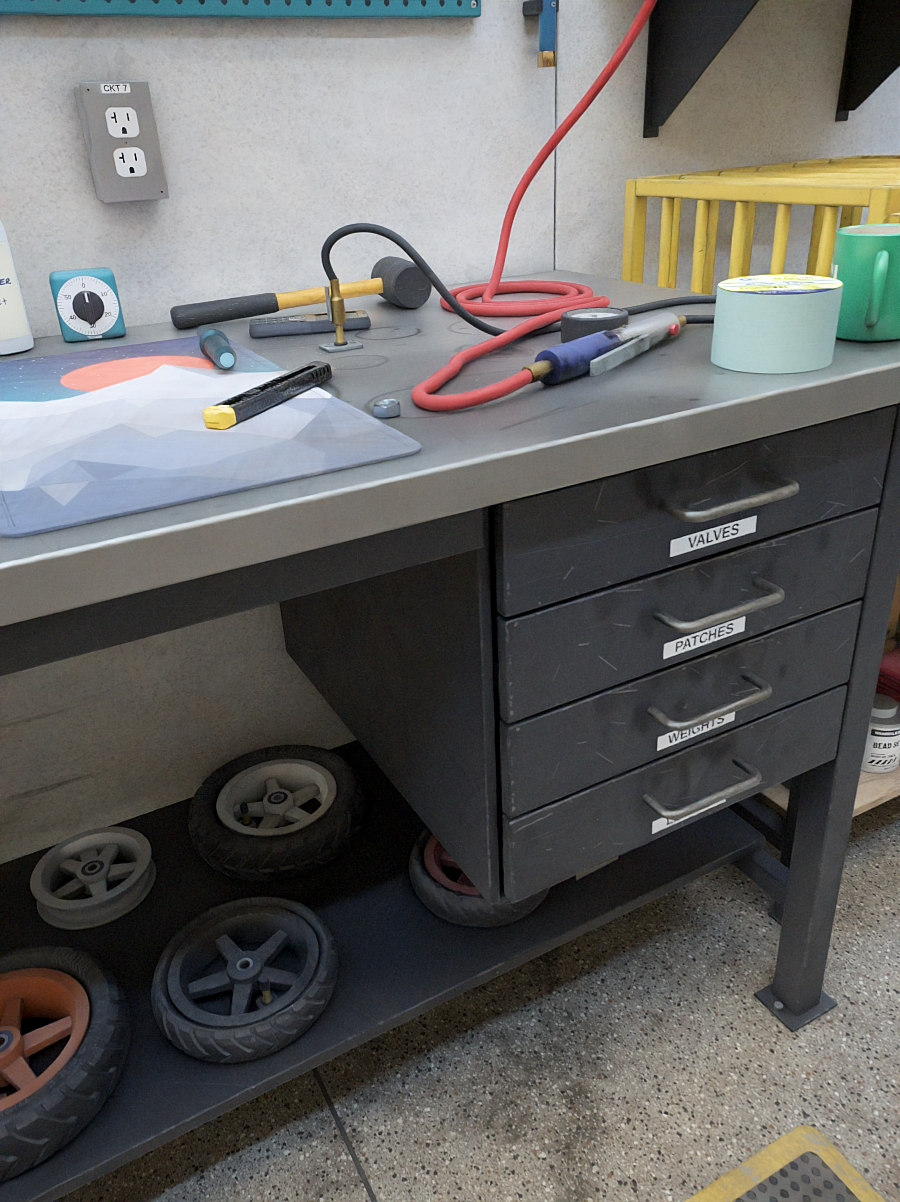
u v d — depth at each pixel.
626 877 1.243
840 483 0.903
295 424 0.742
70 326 1.079
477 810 0.888
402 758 1.043
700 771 0.973
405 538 0.696
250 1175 1.131
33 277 1.106
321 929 1.123
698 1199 1.080
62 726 1.334
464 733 0.868
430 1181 1.113
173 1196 1.115
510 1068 1.236
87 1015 1.013
